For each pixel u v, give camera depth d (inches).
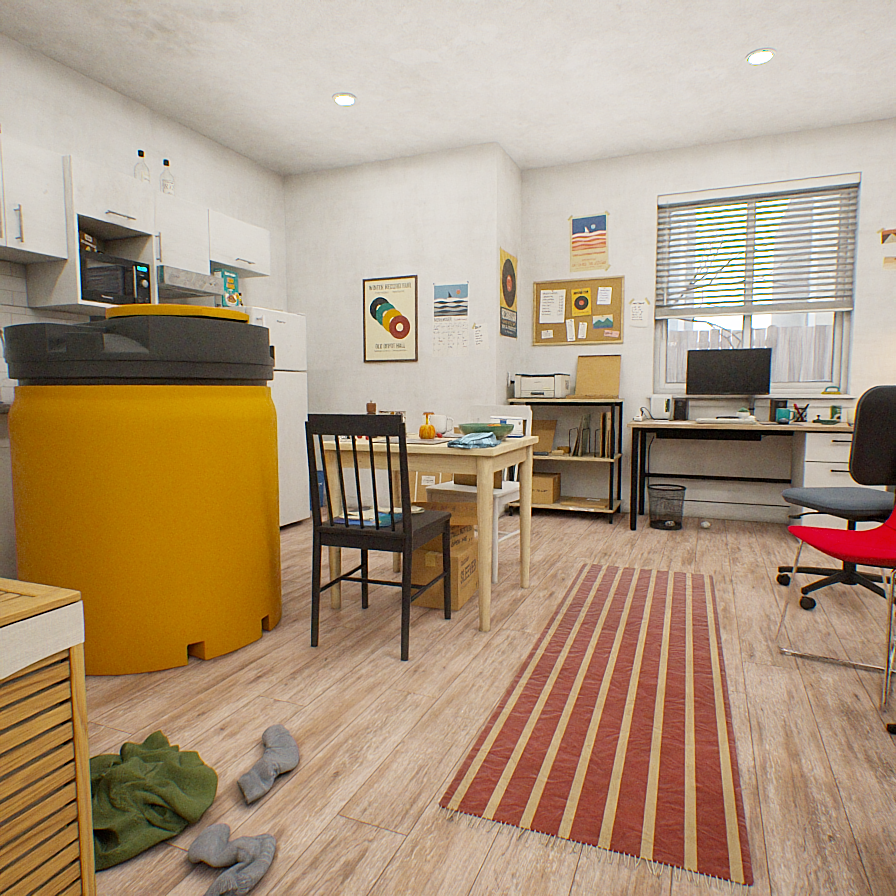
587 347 196.81
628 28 121.96
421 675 83.63
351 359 200.86
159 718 72.76
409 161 187.72
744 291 182.40
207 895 45.49
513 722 71.32
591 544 154.84
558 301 198.68
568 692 78.39
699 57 132.63
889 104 154.64
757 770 62.54
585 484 200.47
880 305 166.32
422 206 187.24
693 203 184.23
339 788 59.85
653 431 188.22
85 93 139.87
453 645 93.48
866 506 103.84
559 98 151.06
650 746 66.44
